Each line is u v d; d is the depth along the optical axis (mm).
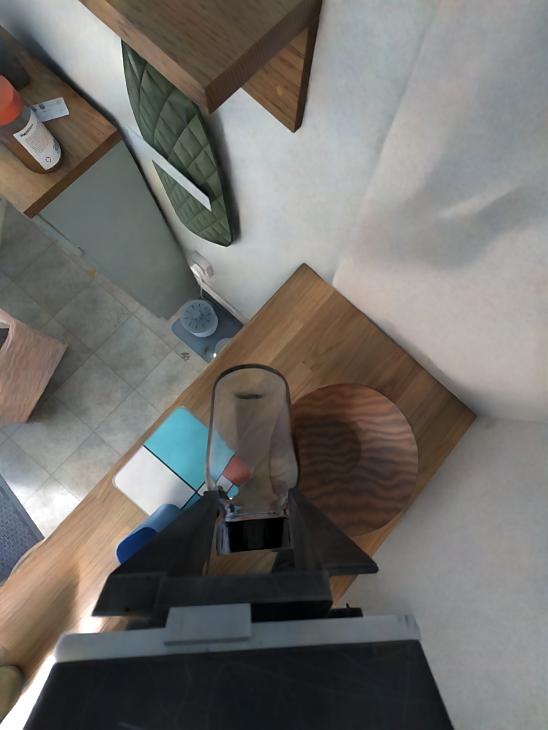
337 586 440
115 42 381
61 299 1338
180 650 63
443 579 335
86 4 180
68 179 551
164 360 1347
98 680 59
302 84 234
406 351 488
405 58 184
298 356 470
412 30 171
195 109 333
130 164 638
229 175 442
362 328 483
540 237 210
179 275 1153
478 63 163
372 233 326
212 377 456
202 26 169
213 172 408
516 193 199
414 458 399
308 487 421
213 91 172
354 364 476
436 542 378
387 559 424
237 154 386
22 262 1341
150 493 430
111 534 422
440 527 390
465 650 270
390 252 330
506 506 337
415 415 476
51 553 414
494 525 332
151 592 73
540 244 214
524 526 306
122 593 73
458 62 168
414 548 400
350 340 480
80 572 414
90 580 414
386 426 423
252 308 1045
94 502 425
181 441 440
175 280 1156
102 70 461
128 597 72
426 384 482
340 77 220
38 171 529
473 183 213
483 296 287
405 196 261
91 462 1278
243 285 884
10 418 1161
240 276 830
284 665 61
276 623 68
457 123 192
